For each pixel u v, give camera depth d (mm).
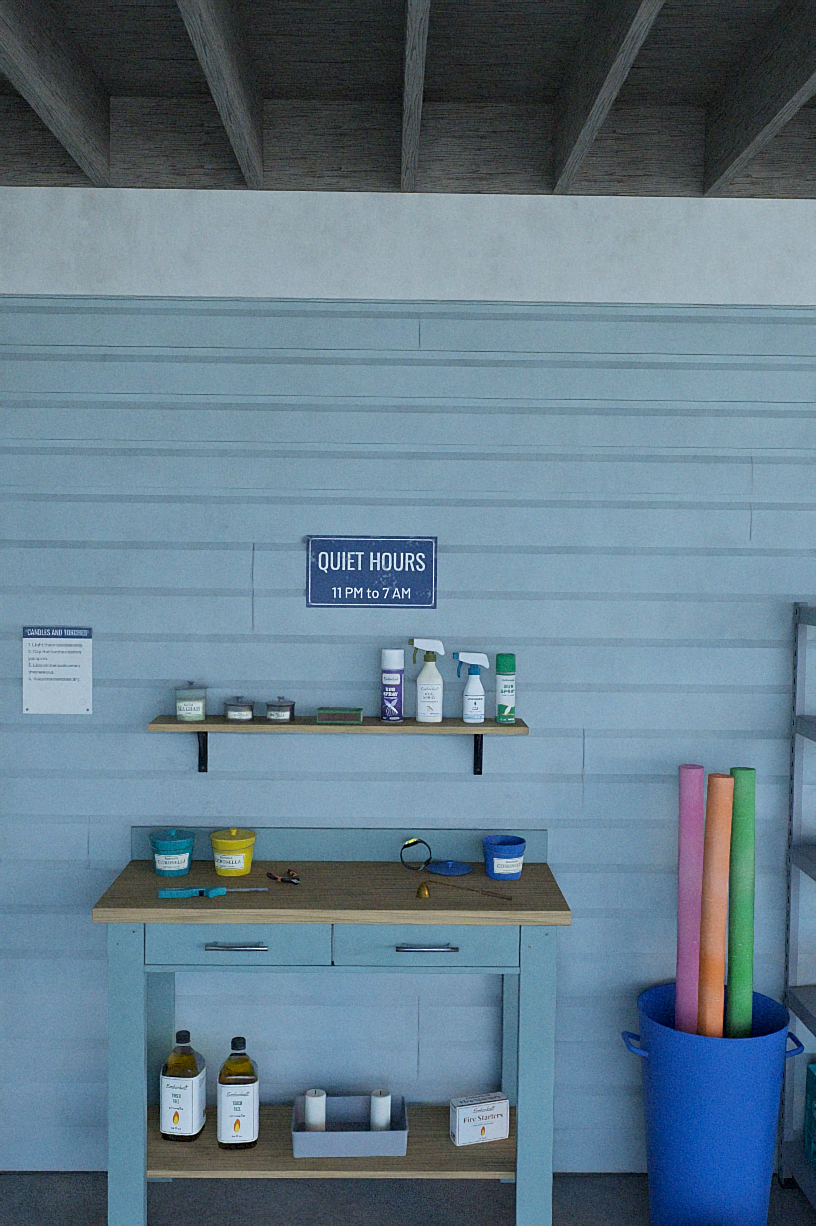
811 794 3355
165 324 3263
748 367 3300
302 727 3152
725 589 3339
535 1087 2942
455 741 3333
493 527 3304
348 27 2751
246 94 2824
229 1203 3235
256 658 3312
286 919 2881
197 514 3290
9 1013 3352
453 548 3314
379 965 2919
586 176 3220
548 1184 2955
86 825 3329
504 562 3310
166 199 3222
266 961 2914
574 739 3338
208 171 3204
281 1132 3179
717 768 3347
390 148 3209
